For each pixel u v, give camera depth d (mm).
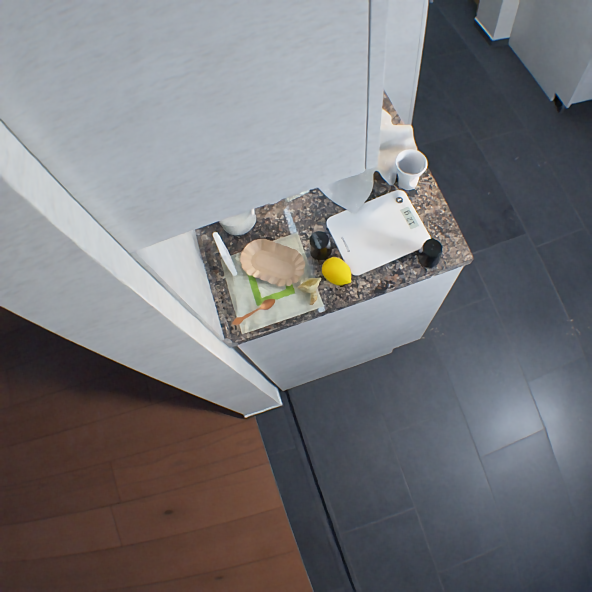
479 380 1915
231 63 392
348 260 1162
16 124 360
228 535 1799
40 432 2009
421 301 1366
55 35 299
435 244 1088
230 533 1801
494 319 1994
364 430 1897
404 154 1171
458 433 1852
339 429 1908
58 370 2103
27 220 399
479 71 2456
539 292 2011
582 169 2196
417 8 1466
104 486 1905
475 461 1806
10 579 1762
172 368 972
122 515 1856
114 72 356
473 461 1807
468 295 2041
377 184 1245
